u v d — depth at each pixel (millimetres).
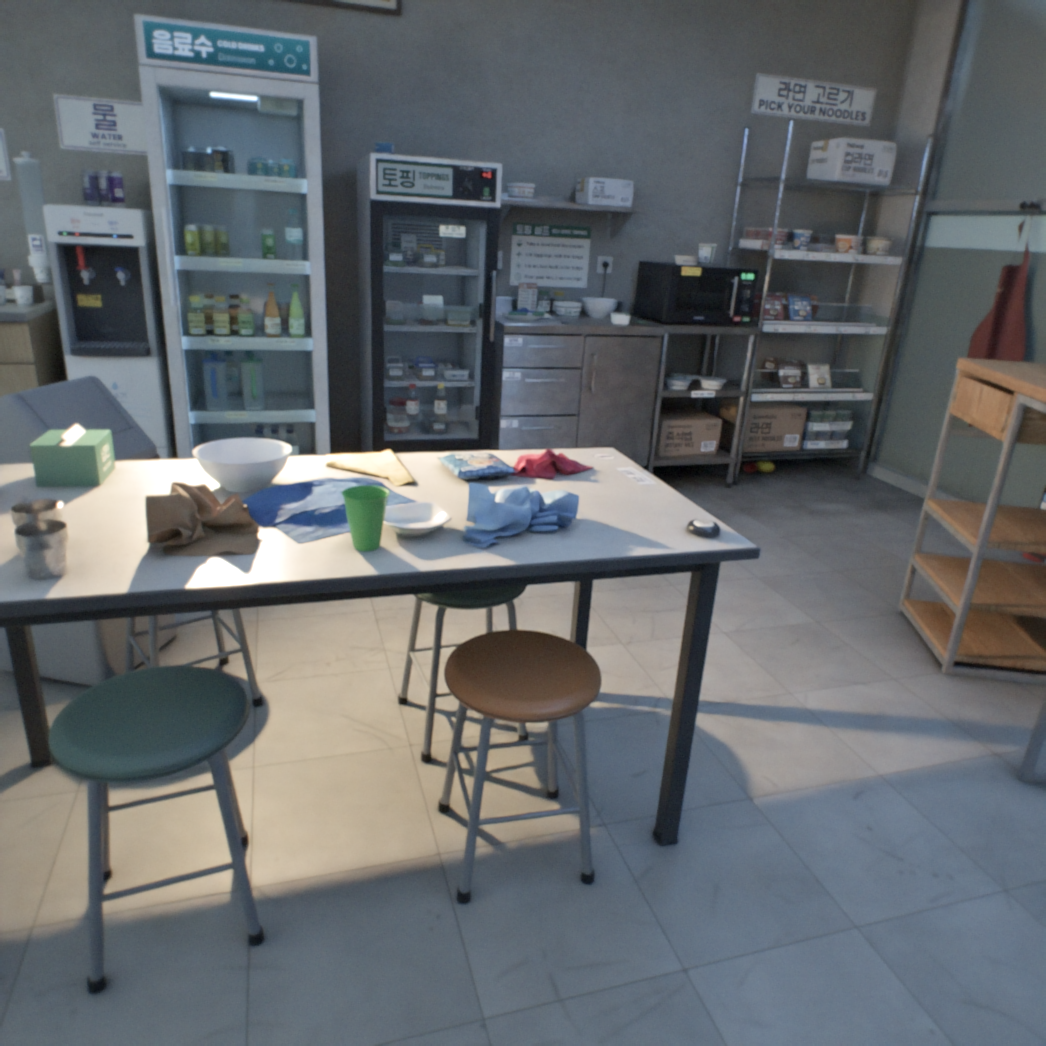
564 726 2220
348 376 4122
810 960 1538
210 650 2499
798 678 2536
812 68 4274
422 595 1936
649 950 1539
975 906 1688
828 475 4810
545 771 2031
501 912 1605
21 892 1586
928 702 2444
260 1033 1340
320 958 1482
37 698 1880
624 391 3991
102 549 1351
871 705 2410
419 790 1936
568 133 4020
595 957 1517
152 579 1253
